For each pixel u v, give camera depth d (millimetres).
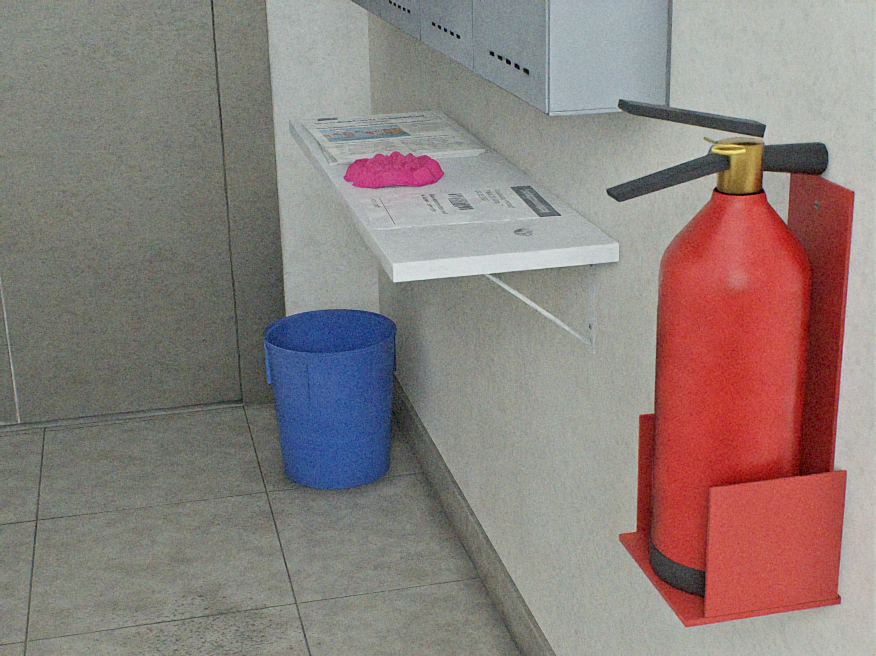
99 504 2452
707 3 1159
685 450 1005
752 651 1199
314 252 2833
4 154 2619
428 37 1667
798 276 961
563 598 1759
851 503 1001
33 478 2561
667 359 1001
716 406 980
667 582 1050
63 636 2044
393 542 2292
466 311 2128
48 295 2723
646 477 1117
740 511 983
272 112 2693
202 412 2842
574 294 1591
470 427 2179
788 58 1029
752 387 972
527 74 1279
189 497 2470
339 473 2473
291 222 2802
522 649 1952
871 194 933
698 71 1190
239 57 2645
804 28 1000
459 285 2157
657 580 1058
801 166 976
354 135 1941
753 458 990
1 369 2748
